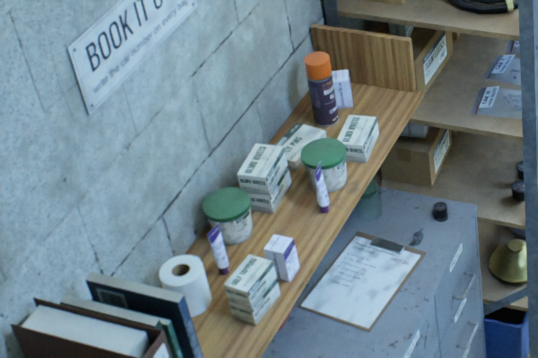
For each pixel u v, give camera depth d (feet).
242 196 8.579
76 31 6.913
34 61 6.581
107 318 6.639
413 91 10.073
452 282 10.545
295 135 9.496
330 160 8.873
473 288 11.289
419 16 9.992
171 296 6.916
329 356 9.452
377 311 9.816
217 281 8.296
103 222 7.502
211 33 8.459
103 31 7.147
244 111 9.143
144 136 7.816
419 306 9.860
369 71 10.103
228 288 7.790
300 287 8.224
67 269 7.198
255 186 8.723
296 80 9.963
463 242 10.683
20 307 6.800
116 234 7.671
